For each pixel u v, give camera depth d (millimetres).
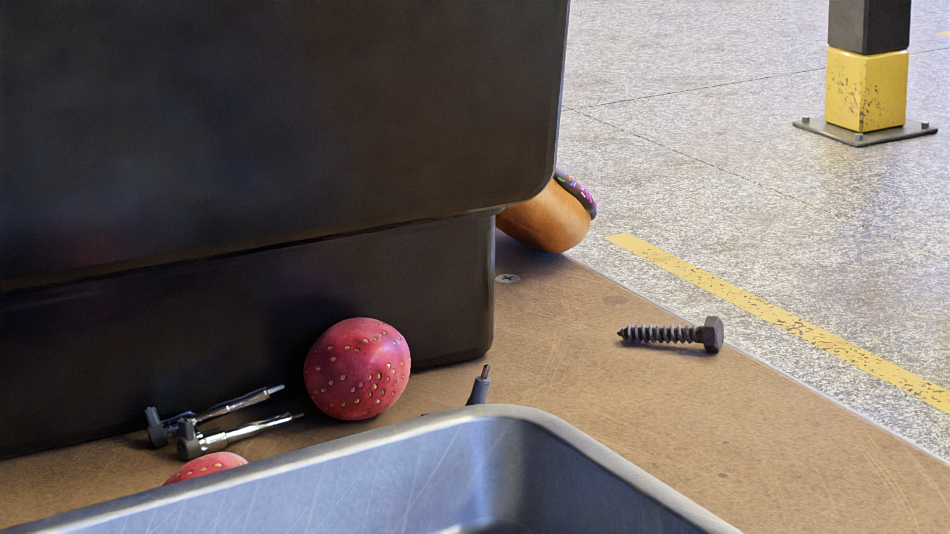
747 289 3247
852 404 2733
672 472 569
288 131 542
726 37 5422
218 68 521
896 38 4186
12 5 483
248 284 609
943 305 3134
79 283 568
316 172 554
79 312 584
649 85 4841
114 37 501
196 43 514
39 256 525
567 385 641
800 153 4126
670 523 460
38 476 582
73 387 593
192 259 551
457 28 552
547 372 653
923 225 3576
